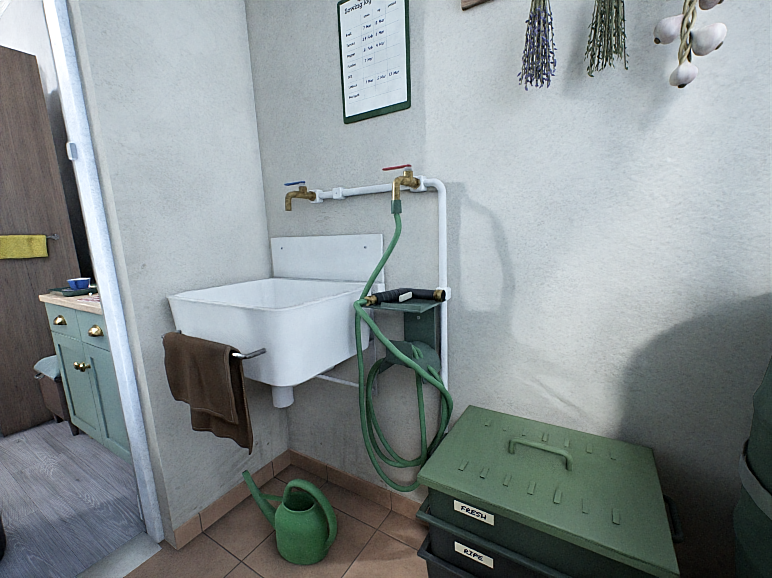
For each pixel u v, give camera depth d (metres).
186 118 1.035
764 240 0.617
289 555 1.026
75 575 1.019
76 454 1.606
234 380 0.793
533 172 0.795
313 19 1.037
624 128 0.694
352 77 0.995
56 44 0.865
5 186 1.729
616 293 0.750
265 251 1.309
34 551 1.105
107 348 1.267
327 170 1.109
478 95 0.829
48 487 1.394
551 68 0.741
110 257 0.958
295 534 1.005
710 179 0.640
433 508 0.688
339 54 1.011
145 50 0.934
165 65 0.978
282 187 1.229
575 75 0.721
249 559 1.048
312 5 1.030
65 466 1.522
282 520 1.030
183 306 0.923
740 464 0.525
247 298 1.200
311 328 0.805
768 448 0.461
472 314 0.934
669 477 0.758
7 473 1.491
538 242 0.815
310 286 1.159
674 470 0.751
